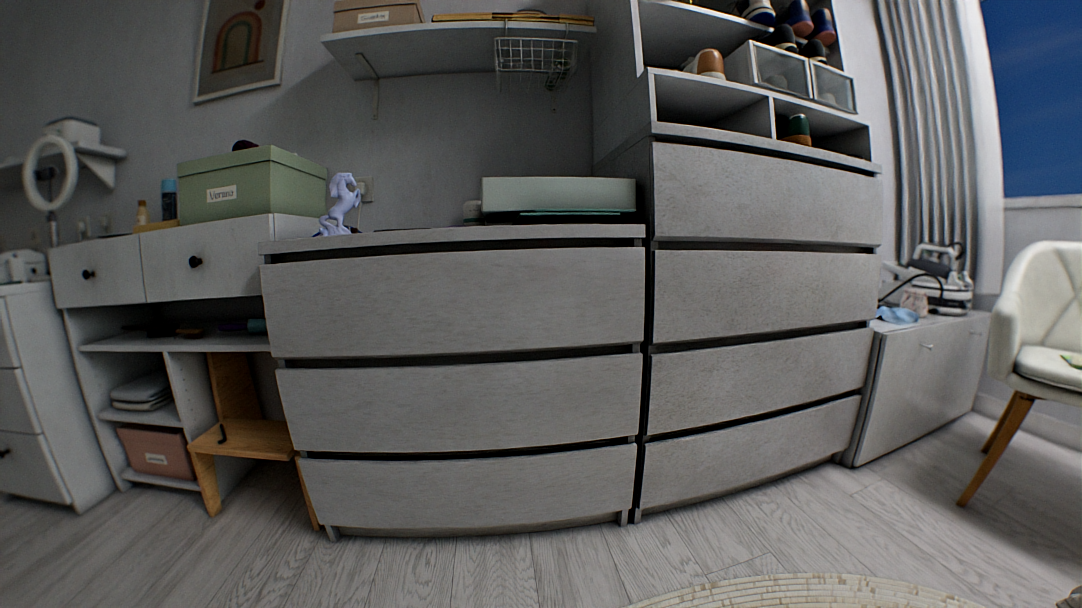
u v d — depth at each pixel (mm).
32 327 505
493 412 713
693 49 957
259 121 954
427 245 692
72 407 598
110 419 665
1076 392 383
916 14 994
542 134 1111
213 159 646
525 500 759
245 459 950
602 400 744
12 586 312
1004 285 672
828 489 840
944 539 530
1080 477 510
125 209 893
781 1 845
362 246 627
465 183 1102
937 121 1055
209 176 654
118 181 868
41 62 687
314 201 916
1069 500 465
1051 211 704
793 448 865
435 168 1080
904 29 1066
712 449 813
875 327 890
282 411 1093
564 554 753
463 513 743
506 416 719
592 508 789
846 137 848
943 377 916
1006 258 894
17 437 471
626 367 739
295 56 935
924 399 908
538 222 902
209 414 817
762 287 761
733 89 697
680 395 771
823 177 746
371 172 1051
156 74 831
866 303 830
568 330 708
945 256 1133
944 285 980
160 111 863
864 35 1220
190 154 920
